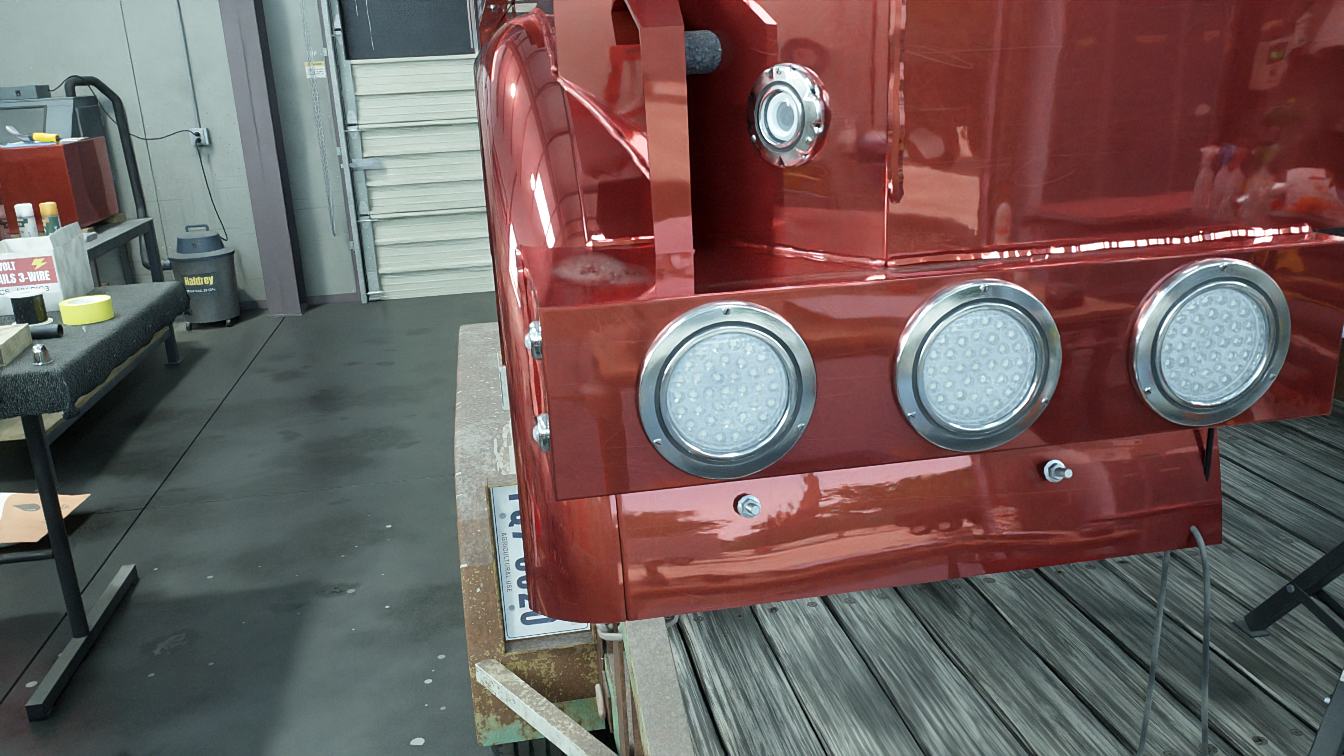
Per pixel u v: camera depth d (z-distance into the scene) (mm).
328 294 7165
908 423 823
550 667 1913
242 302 7079
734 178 955
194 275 6465
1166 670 1736
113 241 5047
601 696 1805
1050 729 1602
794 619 1945
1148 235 875
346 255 7112
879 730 1619
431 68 6865
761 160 924
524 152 1067
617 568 955
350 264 7134
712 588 971
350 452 4355
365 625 2993
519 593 1872
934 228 841
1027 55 814
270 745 2479
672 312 771
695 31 935
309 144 6874
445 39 3827
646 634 1327
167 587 3276
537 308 779
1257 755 1523
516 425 998
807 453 822
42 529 3569
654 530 958
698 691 1745
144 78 6599
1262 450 2612
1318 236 873
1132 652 1798
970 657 1799
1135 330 837
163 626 3043
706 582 969
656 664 1293
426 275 7235
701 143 978
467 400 2369
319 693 2677
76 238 3030
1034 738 1583
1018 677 1736
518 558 1853
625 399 784
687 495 962
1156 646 1119
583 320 762
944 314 799
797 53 865
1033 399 833
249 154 6549
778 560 978
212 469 4243
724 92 940
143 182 6767
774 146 892
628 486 804
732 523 969
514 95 1128
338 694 2668
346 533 3594
